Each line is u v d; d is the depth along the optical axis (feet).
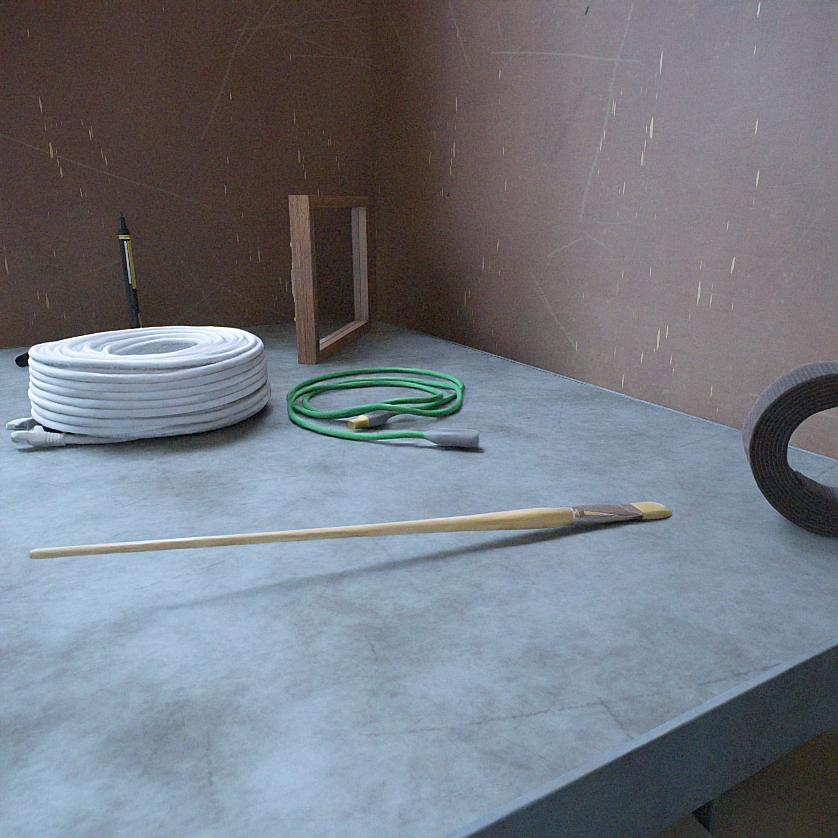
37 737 0.707
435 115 2.767
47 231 2.691
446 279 2.882
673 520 1.181
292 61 2.974
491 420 1.723
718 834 1.321
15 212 2.624
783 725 0.828
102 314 2.865
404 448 1.531
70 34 2.564
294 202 2.170
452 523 1.075
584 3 2.014
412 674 0.800
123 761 0.677
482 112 2.504
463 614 0.916
